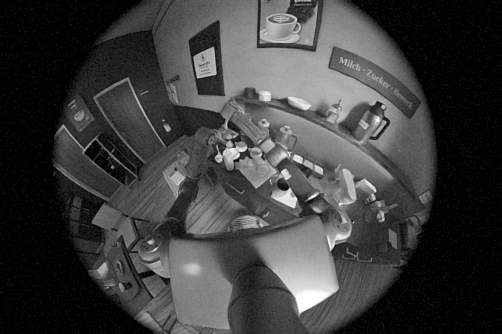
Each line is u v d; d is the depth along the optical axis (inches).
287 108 17.48
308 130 23.30
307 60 11.69
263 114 29.30
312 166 25.32
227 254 3.76
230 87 28.89
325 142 21.76
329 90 13.39
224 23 10.71
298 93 18.70
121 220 32.22
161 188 56.72
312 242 3.86
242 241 4.29
